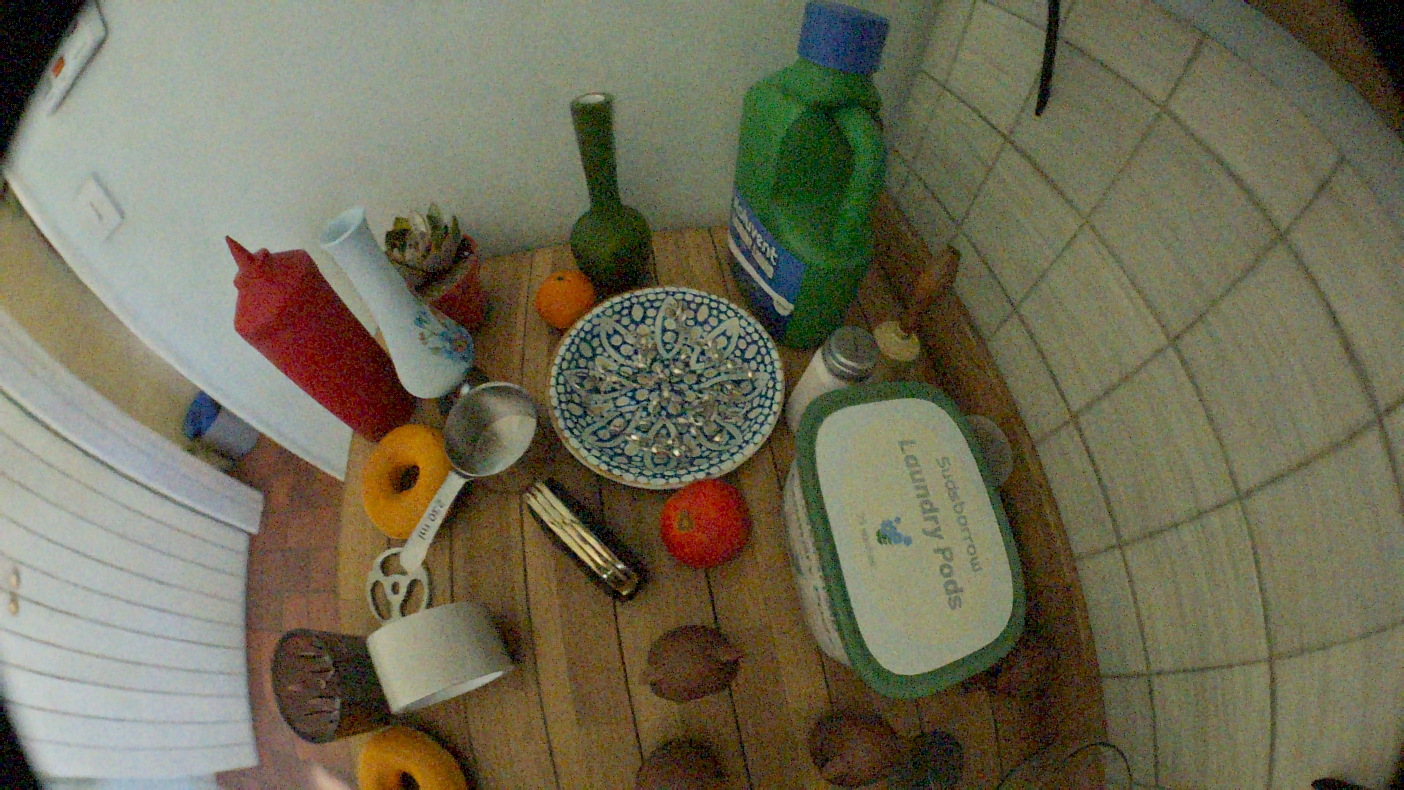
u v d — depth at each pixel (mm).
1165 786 117
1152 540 181
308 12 118
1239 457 117
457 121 282
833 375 286
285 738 729
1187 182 114
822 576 229
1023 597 204
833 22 174
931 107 311
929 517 225
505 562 299
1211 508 136
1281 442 88
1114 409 211
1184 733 120
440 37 203
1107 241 188
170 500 654
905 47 283
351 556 283
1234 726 83
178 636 512
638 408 356
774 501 337
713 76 308
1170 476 168
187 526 682
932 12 244
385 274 213
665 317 395
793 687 275
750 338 374
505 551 303
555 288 356
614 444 340
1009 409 310
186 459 703
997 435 300
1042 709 259
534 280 424
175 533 618
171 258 205
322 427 634
